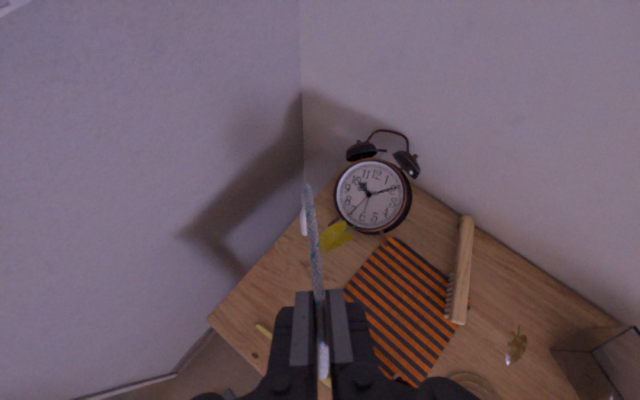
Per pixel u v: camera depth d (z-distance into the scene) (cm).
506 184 43.8
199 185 51.0
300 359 8.8
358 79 47.4
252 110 50.4
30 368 44.4
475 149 42.8
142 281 54.5
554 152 35.7
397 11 35.4
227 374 107.1
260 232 89.6
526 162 39.1
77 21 24.3
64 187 31.9
